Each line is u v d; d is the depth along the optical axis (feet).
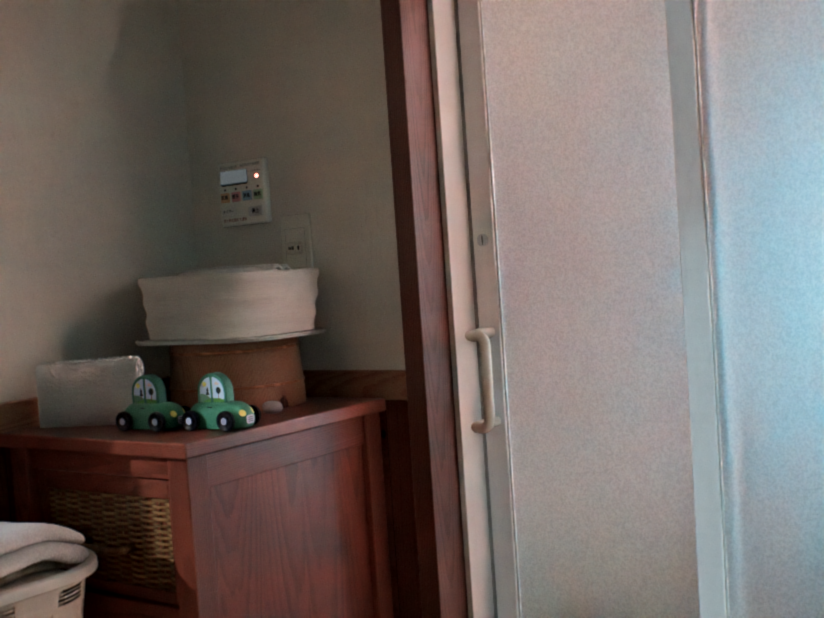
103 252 6.282
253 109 6.524
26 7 5.895
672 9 5.341
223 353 5.733
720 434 5.383
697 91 5.315
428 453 5.895
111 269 6.327
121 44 6.438
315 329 6.200
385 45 5.863
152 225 6.596
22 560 4.560
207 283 5.742
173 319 5.924
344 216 6.189
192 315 5.840
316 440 5.608
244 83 6.551
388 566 6.049
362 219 6.117
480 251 6.186
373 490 5.959
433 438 5.920
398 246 5.909
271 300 5.756
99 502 5.320
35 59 5.935
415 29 5.907
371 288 6.116
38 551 4.632
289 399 5.899
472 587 6.124
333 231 6.242
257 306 5.719
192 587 4.876
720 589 5.415
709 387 5.375
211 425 5.152
